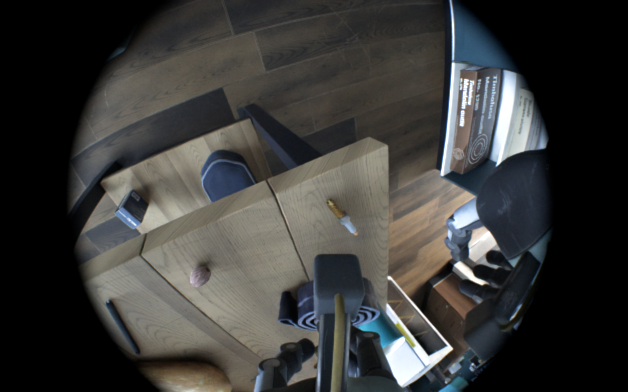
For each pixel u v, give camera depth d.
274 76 0.879
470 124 1.218
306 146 0.406
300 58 0.882
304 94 0.966
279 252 0.269
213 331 0.296
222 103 0.850
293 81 0.919
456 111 1.268
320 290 0.071
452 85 1.159
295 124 1.019
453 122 1.304
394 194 1.573
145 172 0.669
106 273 0.188
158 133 0.803
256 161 0.813
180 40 0.684
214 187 0.676
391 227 1.767
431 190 1.750
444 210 2.012
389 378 0.096
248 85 0.857
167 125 0.804
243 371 0.395
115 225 0.890
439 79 1.227
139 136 0.777
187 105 0.801
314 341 0.443
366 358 0.118
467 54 0.970
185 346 0.289
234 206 0.226
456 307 2.395
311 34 0.849
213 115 0.859
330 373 0.074
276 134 0.500
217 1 0.665
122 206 0.587
